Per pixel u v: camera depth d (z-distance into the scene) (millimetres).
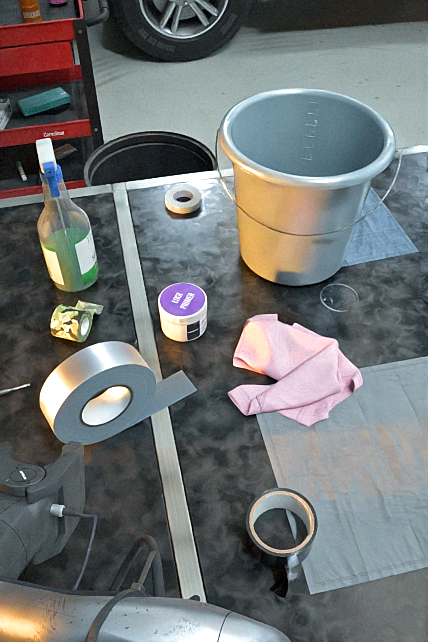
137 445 900
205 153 2000
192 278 1130
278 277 1092
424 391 961
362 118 1028
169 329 1013
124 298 1097
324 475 866
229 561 787
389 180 1331
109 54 3512
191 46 3347
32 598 324
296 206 943
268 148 1120
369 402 948
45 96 2297
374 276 1133
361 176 892
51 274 1091
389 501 839
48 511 571
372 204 1273
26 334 1042
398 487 853
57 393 795
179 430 917
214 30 3306
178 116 3045
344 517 824
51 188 926
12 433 913
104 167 2041
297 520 822
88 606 308
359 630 729
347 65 3415
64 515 600
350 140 1071
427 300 1092
